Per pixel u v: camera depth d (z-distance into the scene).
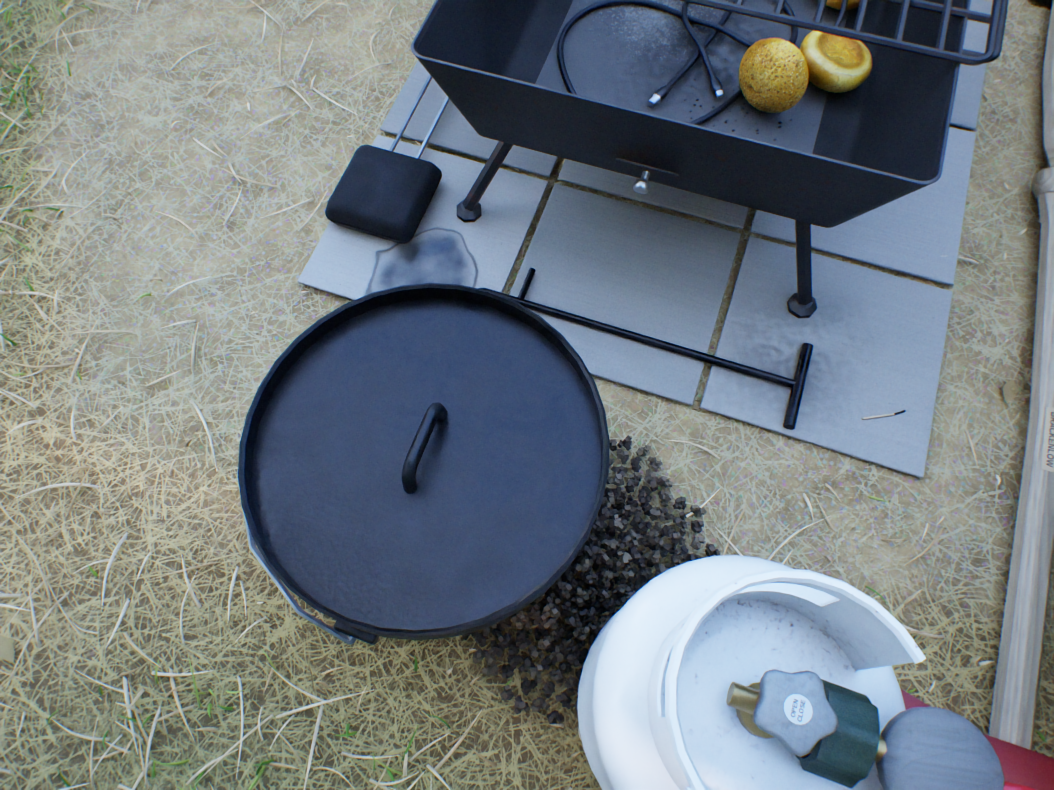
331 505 0.616
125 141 0.963
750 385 0.793
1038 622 0.670
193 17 1.050
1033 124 0.930
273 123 0.971
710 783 0.441
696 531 0.729
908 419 0.772
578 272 0.854
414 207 0.855
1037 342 0.786
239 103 0.987
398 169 0.874
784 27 0.825
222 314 0.860
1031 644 0.663
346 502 0.617
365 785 0.661
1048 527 0.702
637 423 0.790
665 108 0.784
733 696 0.429
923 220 0.868
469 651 0.704
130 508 0.767
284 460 0.633
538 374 0.657
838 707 0.410
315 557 0.599
